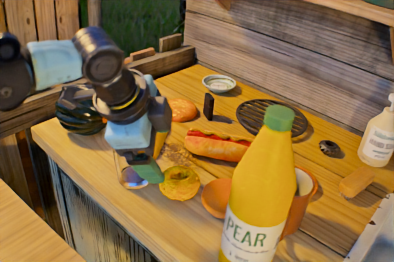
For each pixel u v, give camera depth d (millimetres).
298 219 563
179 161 732
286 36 919
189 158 743
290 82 961
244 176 420
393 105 708
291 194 420
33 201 1017
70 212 903
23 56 291
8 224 585
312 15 847
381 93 795
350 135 863
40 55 324
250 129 825
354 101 850
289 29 905
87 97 446
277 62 966
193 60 1183
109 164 709
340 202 658
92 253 904
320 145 788
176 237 567
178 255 538
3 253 533
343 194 664
